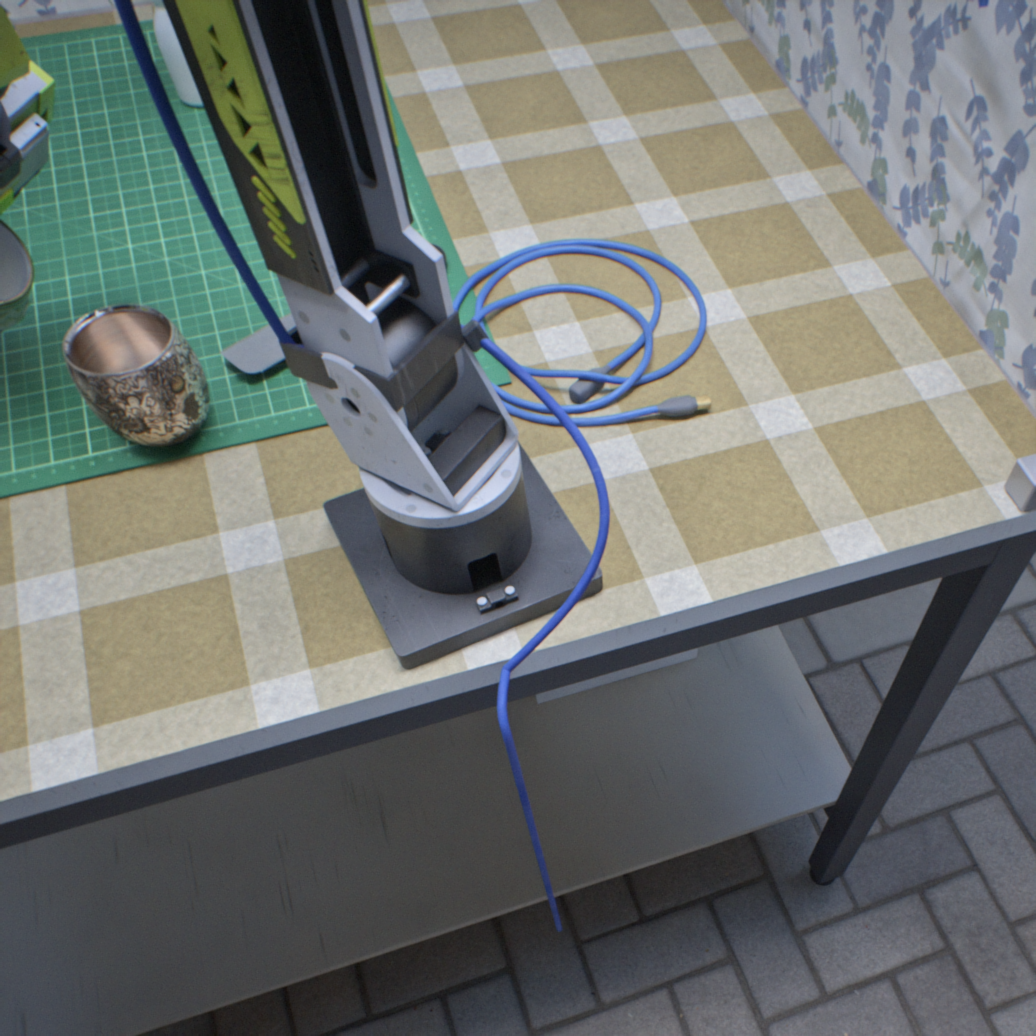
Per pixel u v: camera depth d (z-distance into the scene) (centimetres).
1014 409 67.0
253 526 60.1
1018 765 147.0
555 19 89.1
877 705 151.3
